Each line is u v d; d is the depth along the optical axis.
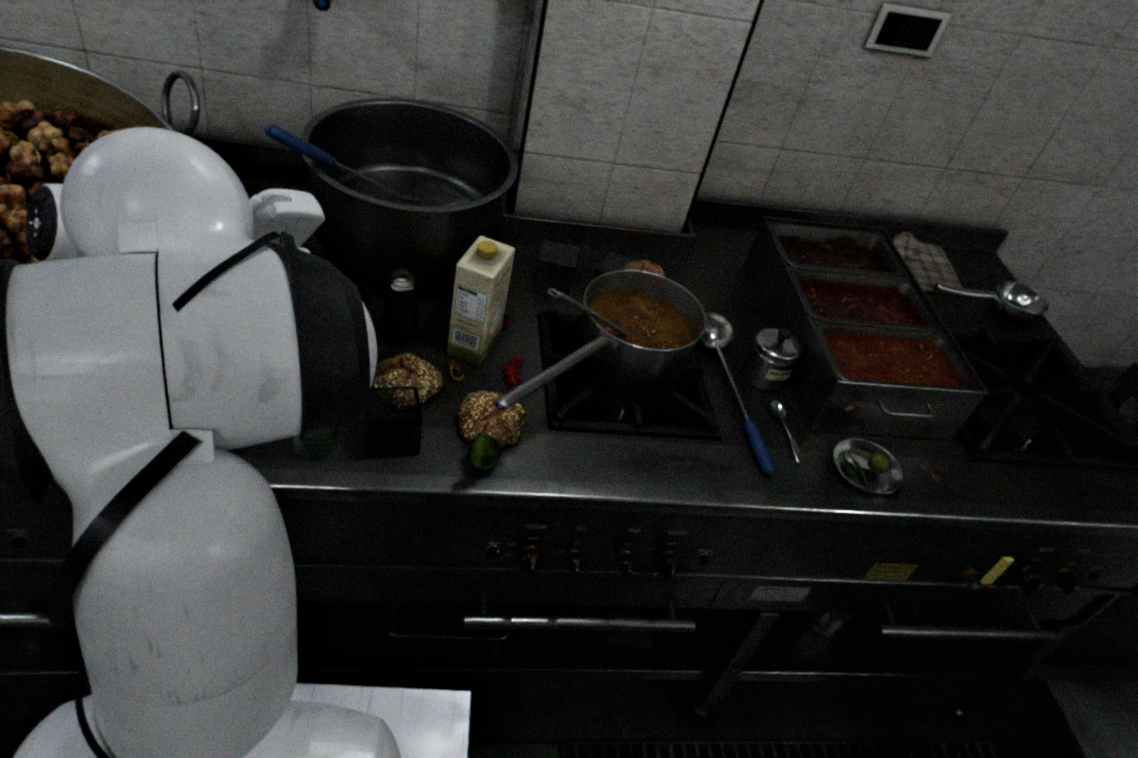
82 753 0.513
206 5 1.538
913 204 1.982
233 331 0.424
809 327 1.513
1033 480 1.501
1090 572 1.577
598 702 1.906
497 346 1.494
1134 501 1.510
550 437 1.357
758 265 1.755
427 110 1.636
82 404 0.400
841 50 1.701
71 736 0.532
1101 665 2.249
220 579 0.405
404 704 0.994
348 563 1.363
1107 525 1.457
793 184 1.912
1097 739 1.954
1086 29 1.722
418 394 1.340
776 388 1.537
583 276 1.697
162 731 0.450
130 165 0.460
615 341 1.332
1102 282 2.212
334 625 1.740
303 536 1.301
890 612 1.622
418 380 1.346
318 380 0.444
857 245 1.809
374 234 1.421
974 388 1.464
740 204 1.906
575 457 1.336
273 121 1.701
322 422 0.463
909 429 1.505
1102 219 2.066
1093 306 2.271
